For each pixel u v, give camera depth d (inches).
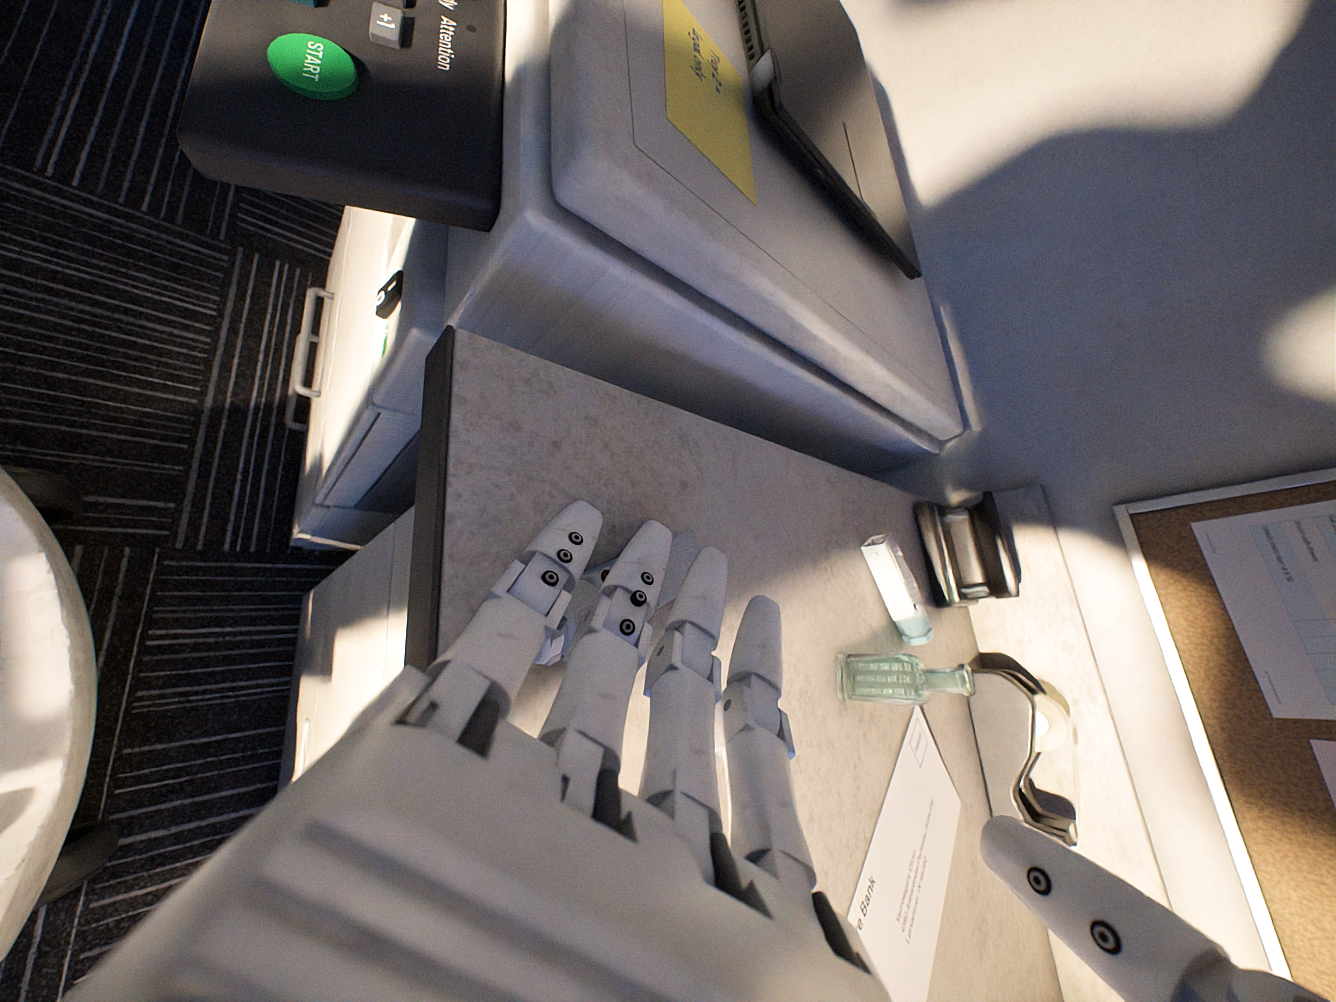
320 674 22.12
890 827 12.57
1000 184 23.80
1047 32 23.10
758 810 3.26
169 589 29.15
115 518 28.36
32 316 28.10
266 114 7.81
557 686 7.22
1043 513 20.22
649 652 8.58
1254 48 17.87
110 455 28.86
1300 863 14.64
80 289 29.75
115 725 26.43
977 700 18.49
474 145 8.97
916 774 14.29
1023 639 20.19
